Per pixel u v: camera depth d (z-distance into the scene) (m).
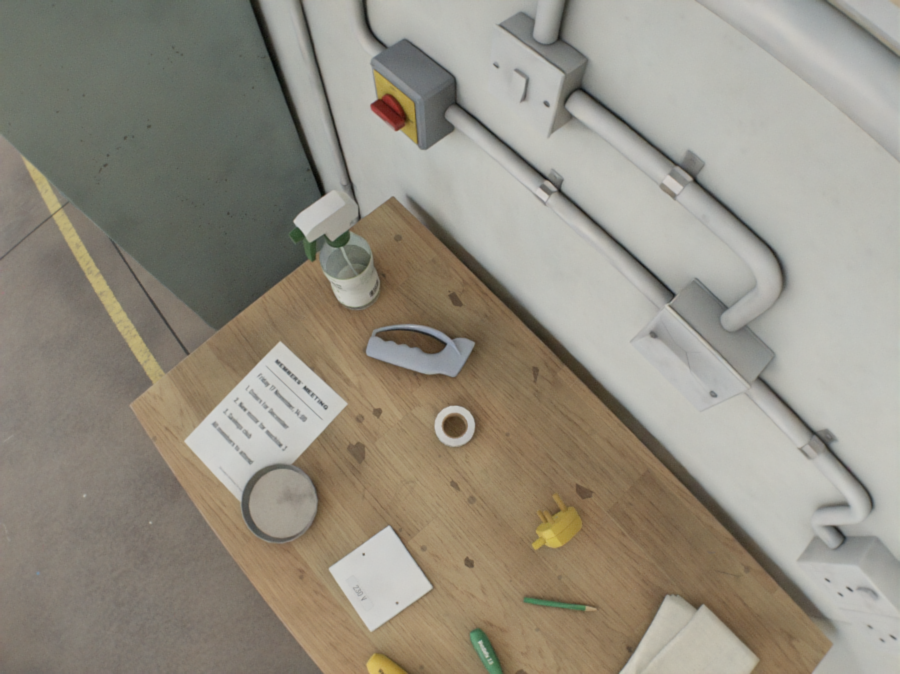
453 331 0.826
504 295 0.891
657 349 0.519
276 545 0.721
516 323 0.830
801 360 0.426
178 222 1.090
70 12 0.619
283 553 0.718
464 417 0.764
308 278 0.856
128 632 1.419
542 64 0.395
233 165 1.088
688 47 0.318
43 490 1.555
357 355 0.813
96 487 1.563
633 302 0.588
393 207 0.899
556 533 0.683
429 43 0.551
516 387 0.797
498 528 0.731
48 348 1.718
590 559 0.716
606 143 0.449
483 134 0.572
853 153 0.274
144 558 1.495
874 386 0.371
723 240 0.386
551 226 0.620
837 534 0.524
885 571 0.465
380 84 0.585
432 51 0.557
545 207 0.602
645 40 0.341
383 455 0.764
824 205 0.314
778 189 0.337
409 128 0.607
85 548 1.499
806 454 0.465
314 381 0.800
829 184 0.301
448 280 0.854
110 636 1.412
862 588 0.480
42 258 1.837
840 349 0.380
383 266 0.862
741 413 0.555
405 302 0.842
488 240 0.791
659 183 0.401
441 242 0.878
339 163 1.069
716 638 0.654
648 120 0.392
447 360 0.788
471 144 0.635
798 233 0.347
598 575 0.708
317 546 0.722
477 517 0.736
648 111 0.386
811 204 0.322
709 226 0.388
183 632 1.427
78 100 0.728
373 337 0.795
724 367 0.446
